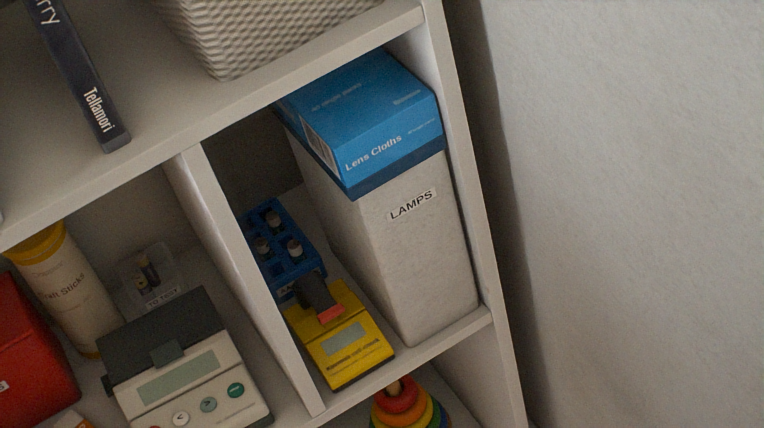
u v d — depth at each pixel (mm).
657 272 750
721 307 684
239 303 1081
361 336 1005
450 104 825
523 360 1213
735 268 639
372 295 1035
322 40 748
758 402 702
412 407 1302
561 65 717
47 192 700
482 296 1026
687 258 694
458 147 859
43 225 697
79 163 714
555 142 798
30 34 850
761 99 520
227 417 962
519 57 775
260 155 1221
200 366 1002
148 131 720
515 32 757
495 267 984
